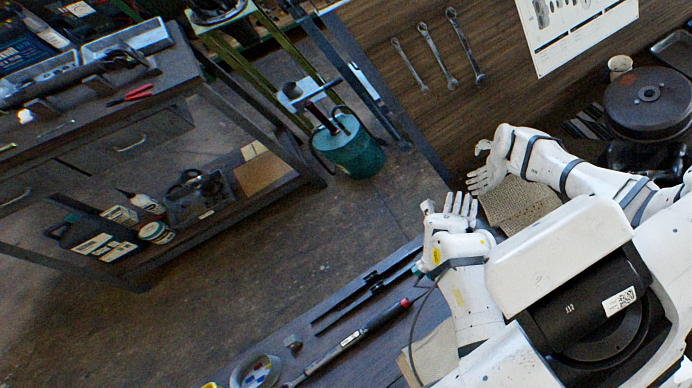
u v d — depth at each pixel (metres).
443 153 1.196
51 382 2.072
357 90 2.384
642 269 0.342
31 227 2.636
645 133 1.091
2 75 2.713
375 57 0.906
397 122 2.785
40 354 2.160
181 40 1.976
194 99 3.167
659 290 0.381
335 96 2.569
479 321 0.638
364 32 0.861
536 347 0.322
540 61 1.207
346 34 0.840
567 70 1.300
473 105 1.156
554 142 0.852
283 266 2.276
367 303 1.133
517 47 1.126
